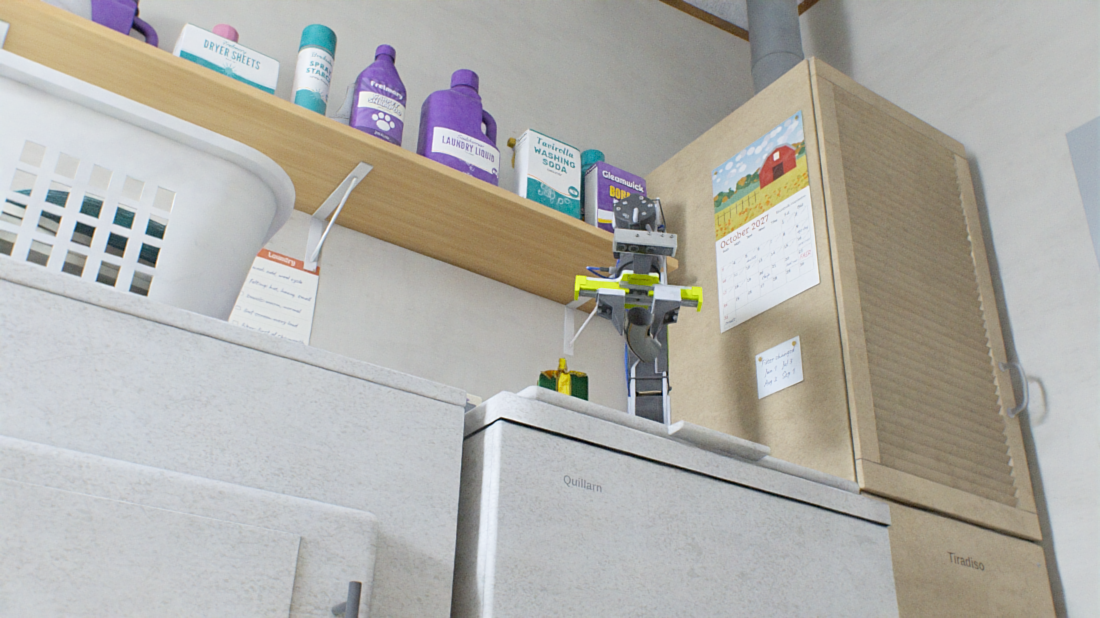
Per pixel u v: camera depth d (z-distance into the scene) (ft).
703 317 7.010
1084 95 7.109
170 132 3.749
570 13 8.867
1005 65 7.754
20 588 2.724
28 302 3.130
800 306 6.252
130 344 3.261
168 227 3.712
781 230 6.583
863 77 9.019
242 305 6.065
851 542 4.767
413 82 7.517
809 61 6.871
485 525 3.738
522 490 3.817
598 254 6.895
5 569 2.720
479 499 3.829
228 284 3.875
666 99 9.195
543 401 4.064
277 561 3.145
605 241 6.747
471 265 7.076
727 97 9.756
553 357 7.302
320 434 3.520
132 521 2.947
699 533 4.243
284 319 6.189
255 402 3.429
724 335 6.771
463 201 6.381
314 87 5.905
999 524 6.058
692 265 7.284
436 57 7.746
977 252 7.135
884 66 8.839
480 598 3.620
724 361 6.696
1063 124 7.183
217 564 3.039
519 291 7.350
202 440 3.278
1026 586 5.992
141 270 3.625
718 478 4.767
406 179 6.190
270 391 3.474
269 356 3.520
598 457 4.085
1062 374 6.651
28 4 4.999
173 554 2.978
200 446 3.267
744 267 6.785
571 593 3.771
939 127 8.124
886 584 4.798
